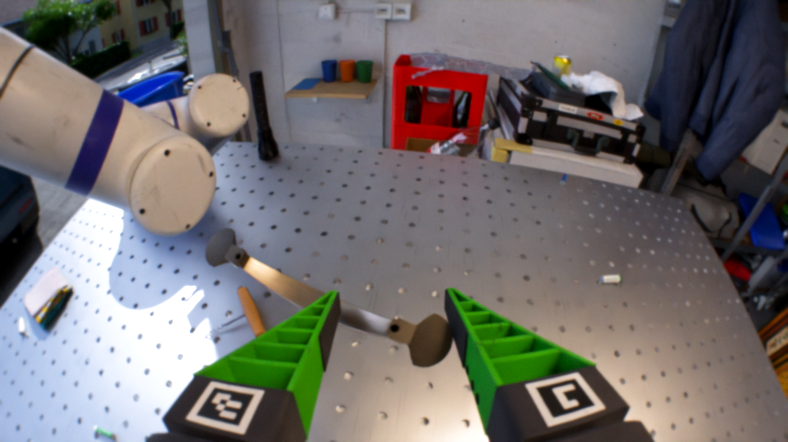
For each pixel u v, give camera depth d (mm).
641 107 1147
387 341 419
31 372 240
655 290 470
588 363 79
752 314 1168
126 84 1484
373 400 353
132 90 594
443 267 522
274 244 546
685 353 354
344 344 412
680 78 622
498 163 779
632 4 850
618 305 453
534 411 64
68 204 1907
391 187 682
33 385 226
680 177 1066
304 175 710
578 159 839
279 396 73
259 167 736
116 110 173
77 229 536
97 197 184
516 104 866
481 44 1177
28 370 240
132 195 202
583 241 574
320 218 602
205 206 274
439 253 545
